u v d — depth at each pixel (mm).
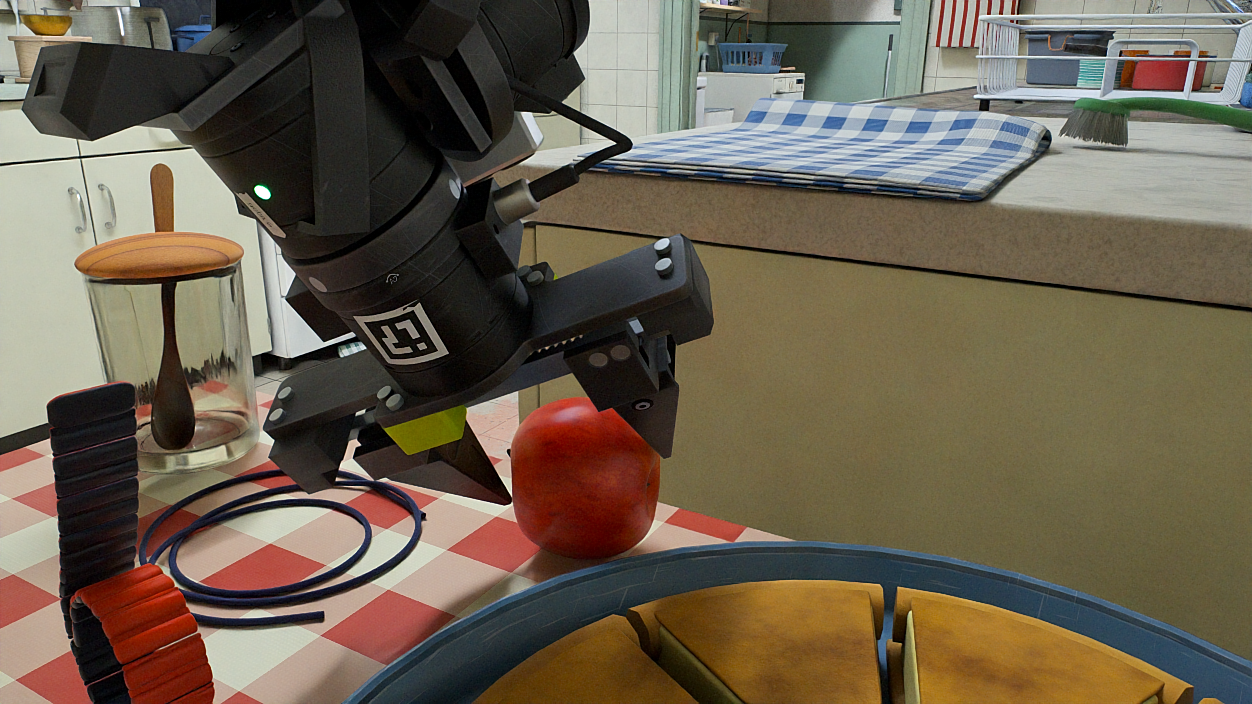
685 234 535
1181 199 463
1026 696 256
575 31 285
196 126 208
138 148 2287
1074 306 444
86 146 2175
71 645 286
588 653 272
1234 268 402
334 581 364
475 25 247
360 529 404
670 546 393
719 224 522
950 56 3204
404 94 267
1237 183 526
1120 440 450
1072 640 281
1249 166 612
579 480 345
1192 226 406
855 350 507
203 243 441
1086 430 457
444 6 228
